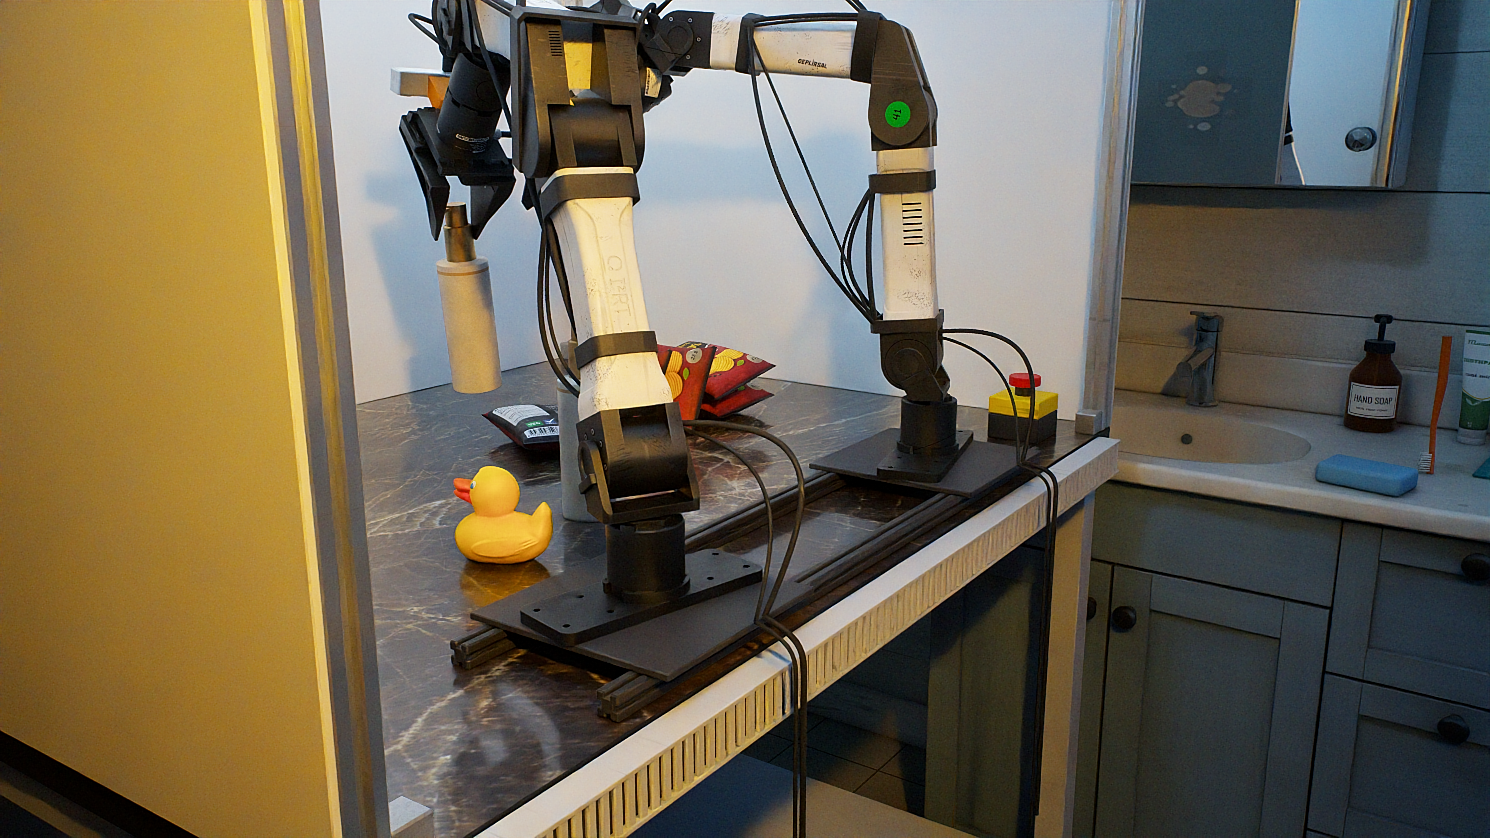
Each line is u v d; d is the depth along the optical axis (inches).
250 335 22.32
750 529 47.20
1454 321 73.15
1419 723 61.81
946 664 77.15
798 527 35.38
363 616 24.08
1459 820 62.01
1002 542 49.82
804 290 72.50
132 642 27.25
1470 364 70.03
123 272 24.29
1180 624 68.13
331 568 23.27
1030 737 75.11
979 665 76.13
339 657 23.73
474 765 30.32
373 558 44.58
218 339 22.93
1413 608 61.12
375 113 66.91
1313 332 77.66
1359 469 61.63
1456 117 70.98
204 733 26.28
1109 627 70.83
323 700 23.56
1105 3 59.35
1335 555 62.40
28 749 32.05
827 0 67.72
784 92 70.48
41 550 28.80
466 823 27.85
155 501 25.44
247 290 22.08
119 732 28.48
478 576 42.79
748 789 78.15
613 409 36.28
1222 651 67.09
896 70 48.67
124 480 25.98
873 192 50.70
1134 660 69.81
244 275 22.04
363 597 24.01
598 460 36.36
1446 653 60.70
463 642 35.76
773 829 73.78
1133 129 59.84
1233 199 78.76
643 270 79.20
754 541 46.27
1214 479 64.26
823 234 70.96
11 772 33.93
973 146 64.64
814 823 74.40
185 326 23.46
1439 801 62.35
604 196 37.33
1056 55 61.19
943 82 64.86
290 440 22.30
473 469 55.85
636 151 38.35
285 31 20.93
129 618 27.10
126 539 26.45
